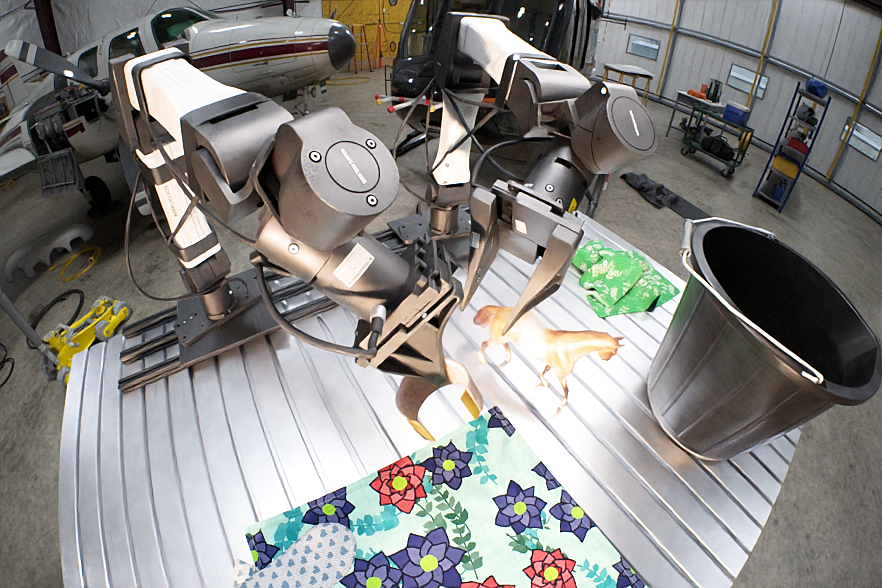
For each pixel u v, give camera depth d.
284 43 2.579
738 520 0.335
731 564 0.291
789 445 0.406
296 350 0.566
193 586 0.277
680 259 2.401
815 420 1.284
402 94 1.969
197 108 0.201
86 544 0.269
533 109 0.302
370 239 0.248
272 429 0.456
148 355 0.529
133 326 0.557
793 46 4.748
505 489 0.408
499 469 0.429
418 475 0.421
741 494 0.363
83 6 3.943
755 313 0.461
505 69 0.336
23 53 0.848
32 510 0.799
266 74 2.767
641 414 0.485
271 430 0.455
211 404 0.474
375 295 0.244
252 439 0.441
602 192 3.182
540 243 0.298
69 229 2.264
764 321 0.449
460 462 0.436
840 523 0.818
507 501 0.396
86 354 0.512
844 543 0.736
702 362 0.351
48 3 3.230
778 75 5.483
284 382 0.531
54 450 1.054
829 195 4.926
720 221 0.428
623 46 8.980
